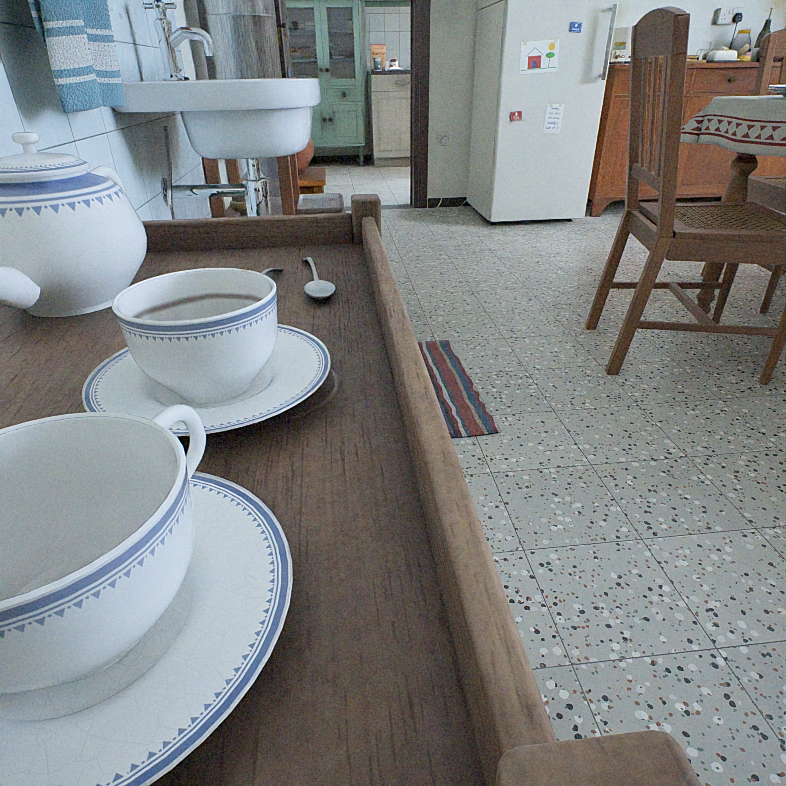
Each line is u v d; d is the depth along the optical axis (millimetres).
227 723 163
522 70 2955
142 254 462
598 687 857
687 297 1806
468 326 2082
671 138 1382
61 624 133
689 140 1937
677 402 1585
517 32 2866
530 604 993
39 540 196
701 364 1786
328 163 5956
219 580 190
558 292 2385
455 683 172
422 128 3646
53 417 190
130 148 1124
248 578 190
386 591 203
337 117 5475
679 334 1989
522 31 2866
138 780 135
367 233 536
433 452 224
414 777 150
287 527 233
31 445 190
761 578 1035
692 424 1486
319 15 5032
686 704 832
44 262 398
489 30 3117
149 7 1156
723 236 1474
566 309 2214
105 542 203
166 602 162
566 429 1475
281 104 1070
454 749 156
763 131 1627
